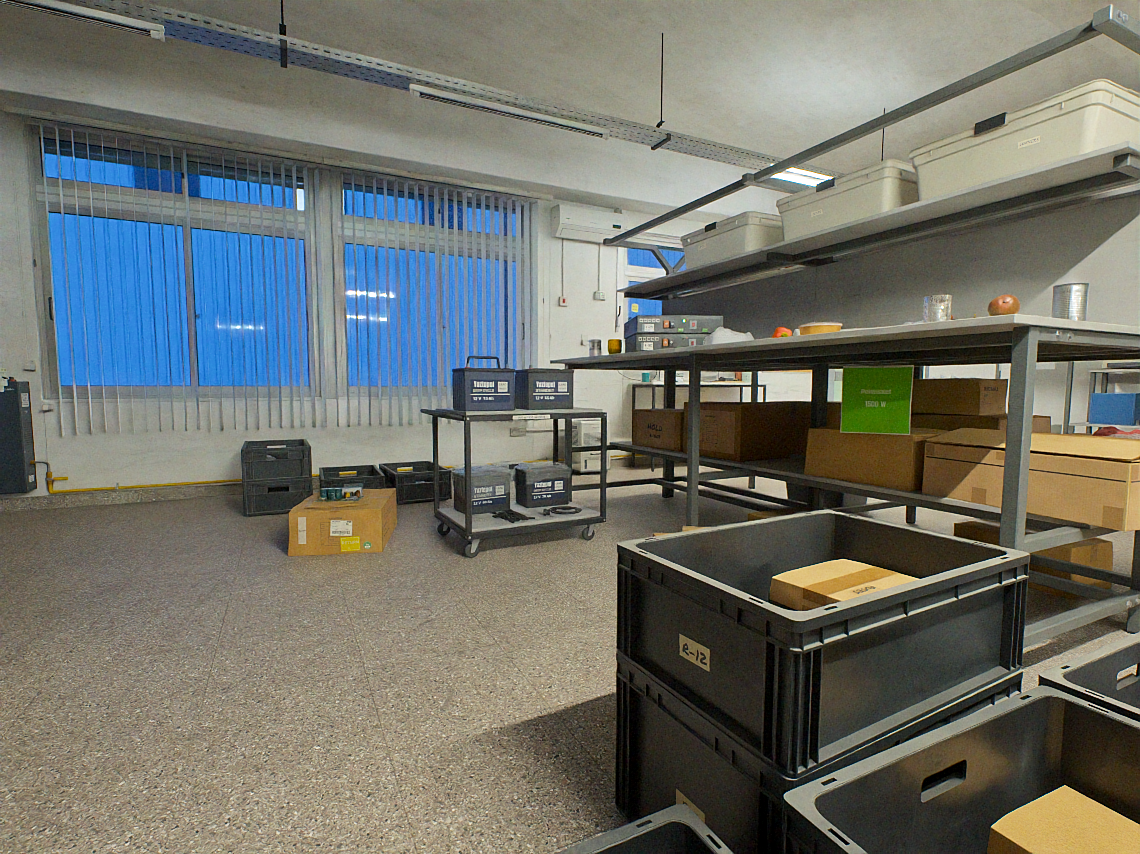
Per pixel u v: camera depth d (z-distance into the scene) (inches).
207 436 162.78
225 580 93.22
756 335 127.99
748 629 29.79
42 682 61.05
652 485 183.18
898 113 78.79
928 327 60.05
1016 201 75.89
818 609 28.56
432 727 53.00
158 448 157.82
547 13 136.73
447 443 194.06
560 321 209.55
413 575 95.71
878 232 93.48
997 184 71.32
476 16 137.84
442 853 38.69
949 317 68.94
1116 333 63.31
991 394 96.47
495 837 40.06
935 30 143.21
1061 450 64.83
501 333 197.00
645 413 141.31
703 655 33.88
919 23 140.46
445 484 158.05
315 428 175.28
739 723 31.52
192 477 161.89
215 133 151.70
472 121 177.21
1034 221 80.23
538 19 138.96
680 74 163.41
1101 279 73.91
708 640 33.47
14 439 139.15
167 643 70.33
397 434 186.41
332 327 175.74
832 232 93.49
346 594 86.94
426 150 171.70
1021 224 81.64
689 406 102.05
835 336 70.18
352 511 107.54
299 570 98.30
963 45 149.50
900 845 30.02
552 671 63.43
